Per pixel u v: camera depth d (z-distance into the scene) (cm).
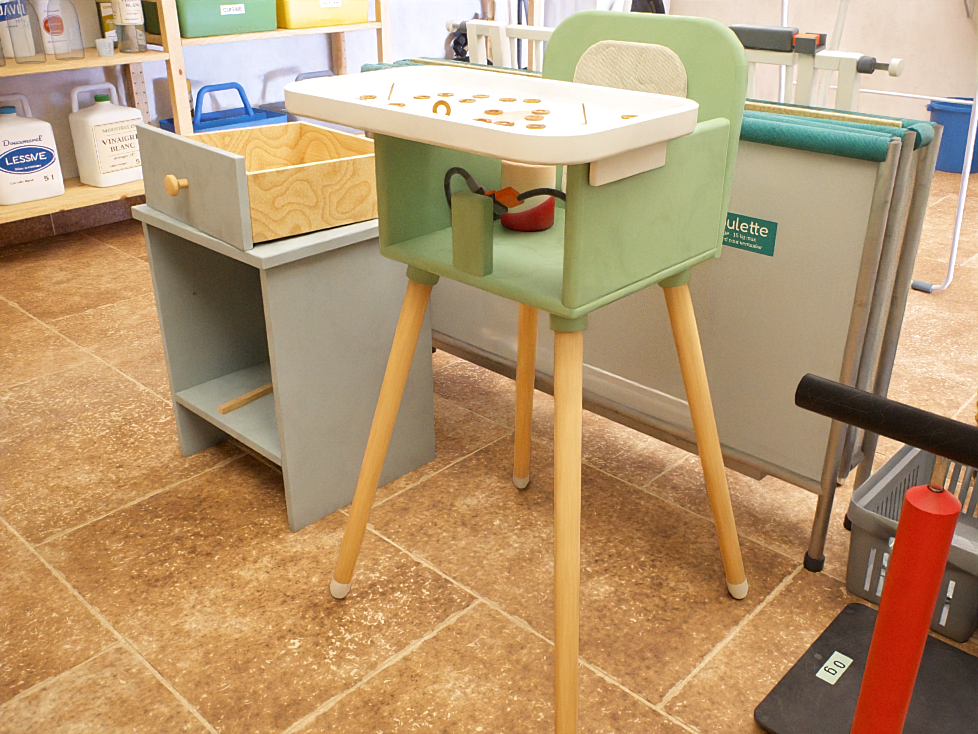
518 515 155.3
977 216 315.6
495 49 174.2
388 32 332.1
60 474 166.9
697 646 127.0
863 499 136.4
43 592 137.3
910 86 400.1
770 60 137.6
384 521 153.7
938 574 68.0
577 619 105.7
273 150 164.0
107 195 274.4
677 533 150.7
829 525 152.7
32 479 165.4
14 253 280.0
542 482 164.5
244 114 329.6
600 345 158.6
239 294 170.1
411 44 381.2
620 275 98.4
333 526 152.4
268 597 136.3
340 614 132.9
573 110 98.8
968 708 113.8
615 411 159.8
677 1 463.1
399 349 117.9
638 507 157.4
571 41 120.4
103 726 114.3
